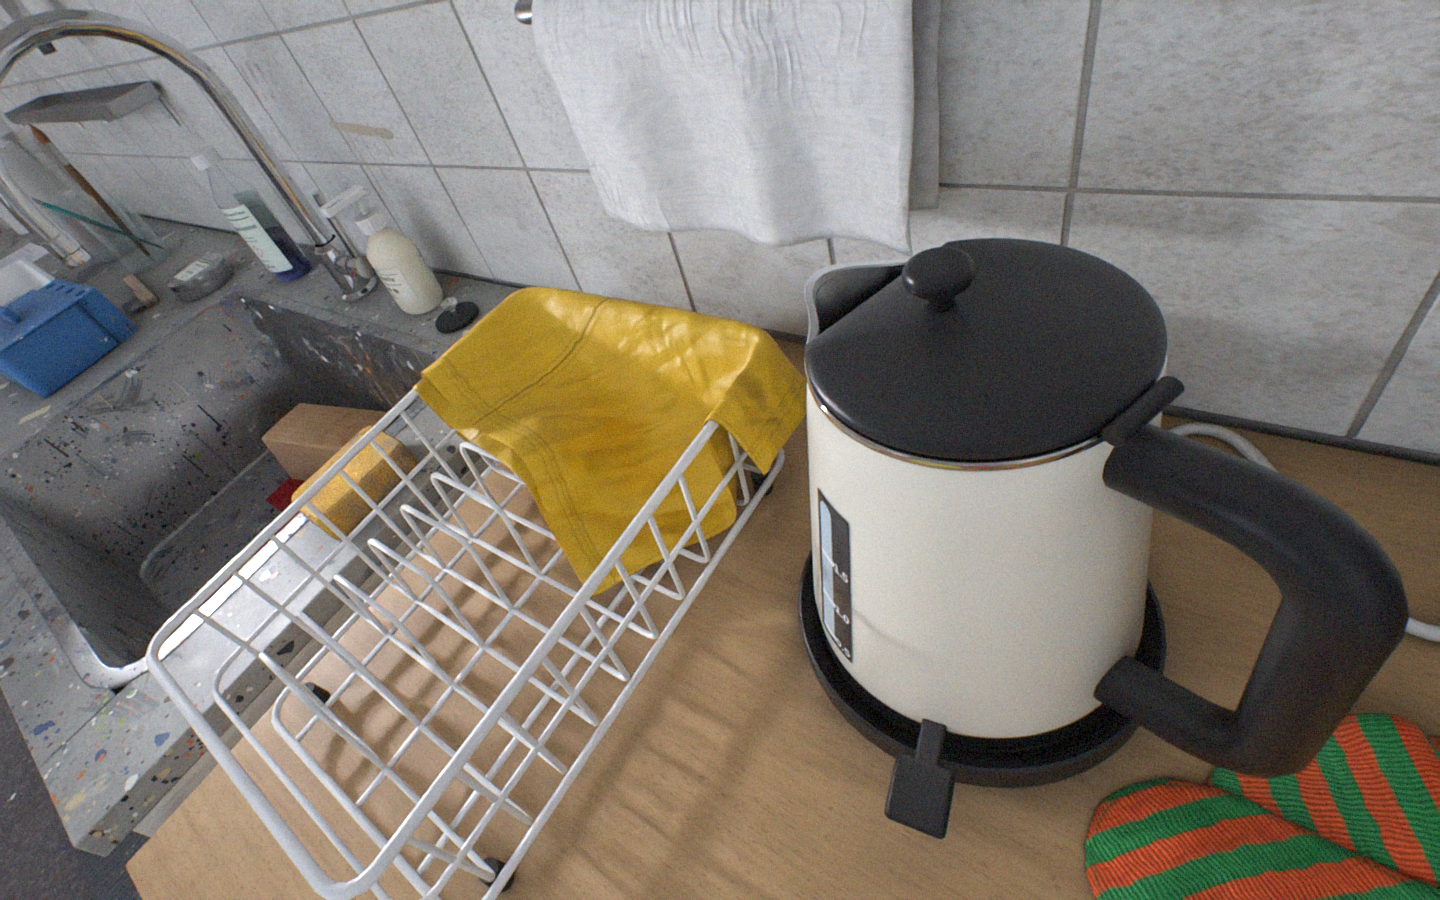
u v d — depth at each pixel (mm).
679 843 363
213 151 945
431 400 507
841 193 407
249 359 1146
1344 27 285
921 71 364
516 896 370
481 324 540
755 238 457
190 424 1101
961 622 271
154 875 445
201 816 464
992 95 378
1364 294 345
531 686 454
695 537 471
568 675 451
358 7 637
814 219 430
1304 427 408
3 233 1974
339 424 1011
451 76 630
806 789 362
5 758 1813
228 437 1147
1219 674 341
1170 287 395
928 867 324
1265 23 297
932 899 315
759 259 570
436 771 433
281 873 419
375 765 450
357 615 513
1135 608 289
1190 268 382
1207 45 312
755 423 403
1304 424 407
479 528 541
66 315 1039
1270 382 401
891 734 348
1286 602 197
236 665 548
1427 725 305
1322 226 335
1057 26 339
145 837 1507
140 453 1058
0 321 1084
